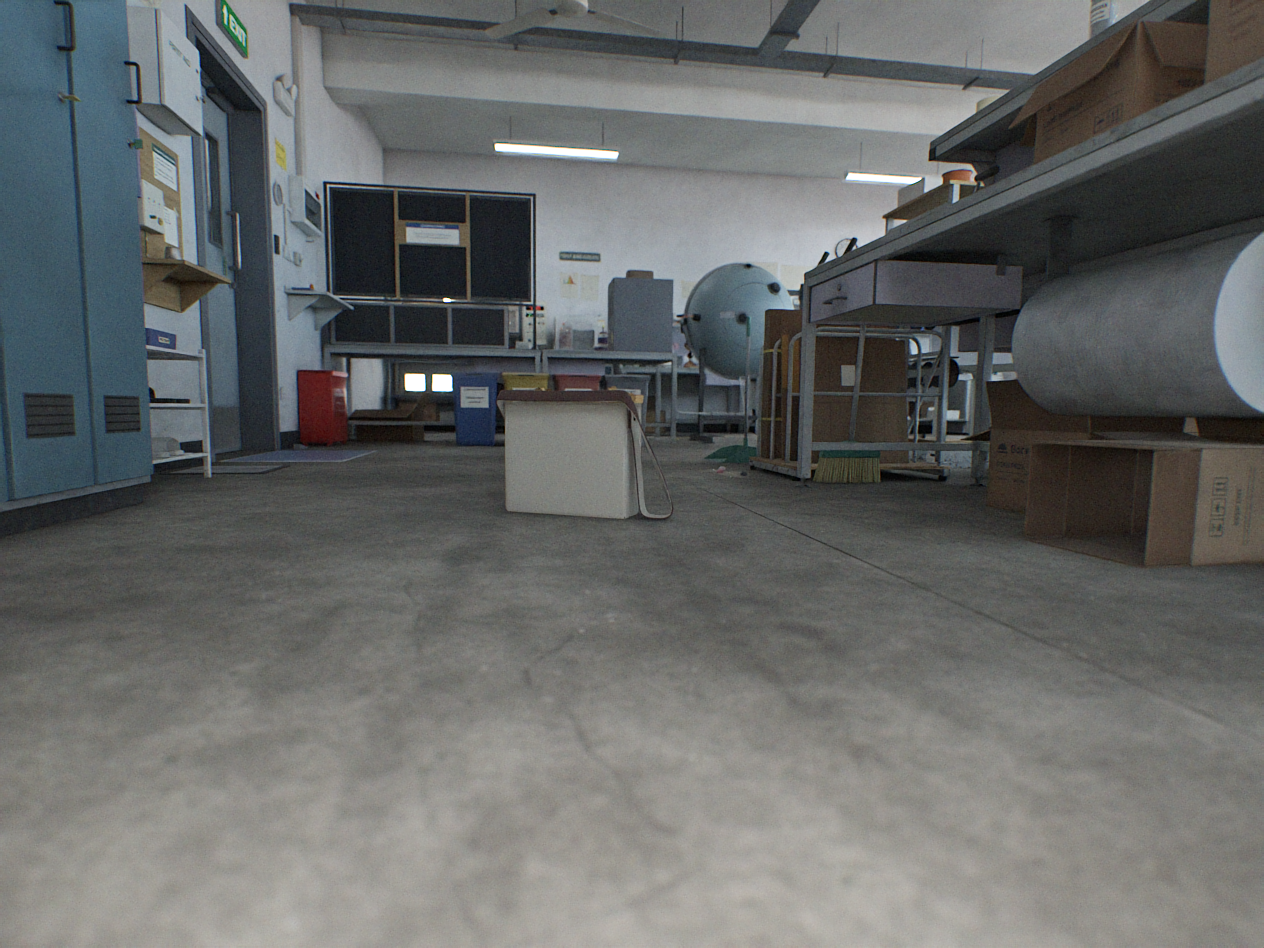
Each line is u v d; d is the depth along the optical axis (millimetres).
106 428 1809
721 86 6029
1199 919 405
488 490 2445
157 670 764
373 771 558
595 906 410
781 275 8832
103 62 1806
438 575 1207
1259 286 1195
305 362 5051
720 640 884
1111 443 1455
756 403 8217
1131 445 1372
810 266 8881
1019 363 1666
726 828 487
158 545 1435
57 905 405
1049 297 1606
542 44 5100
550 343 8471
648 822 493
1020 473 2038
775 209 8738
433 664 791
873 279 2111
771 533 1655
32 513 1591
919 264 2110
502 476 2944
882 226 8978
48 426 1586
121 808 503
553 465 1892
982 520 1891
